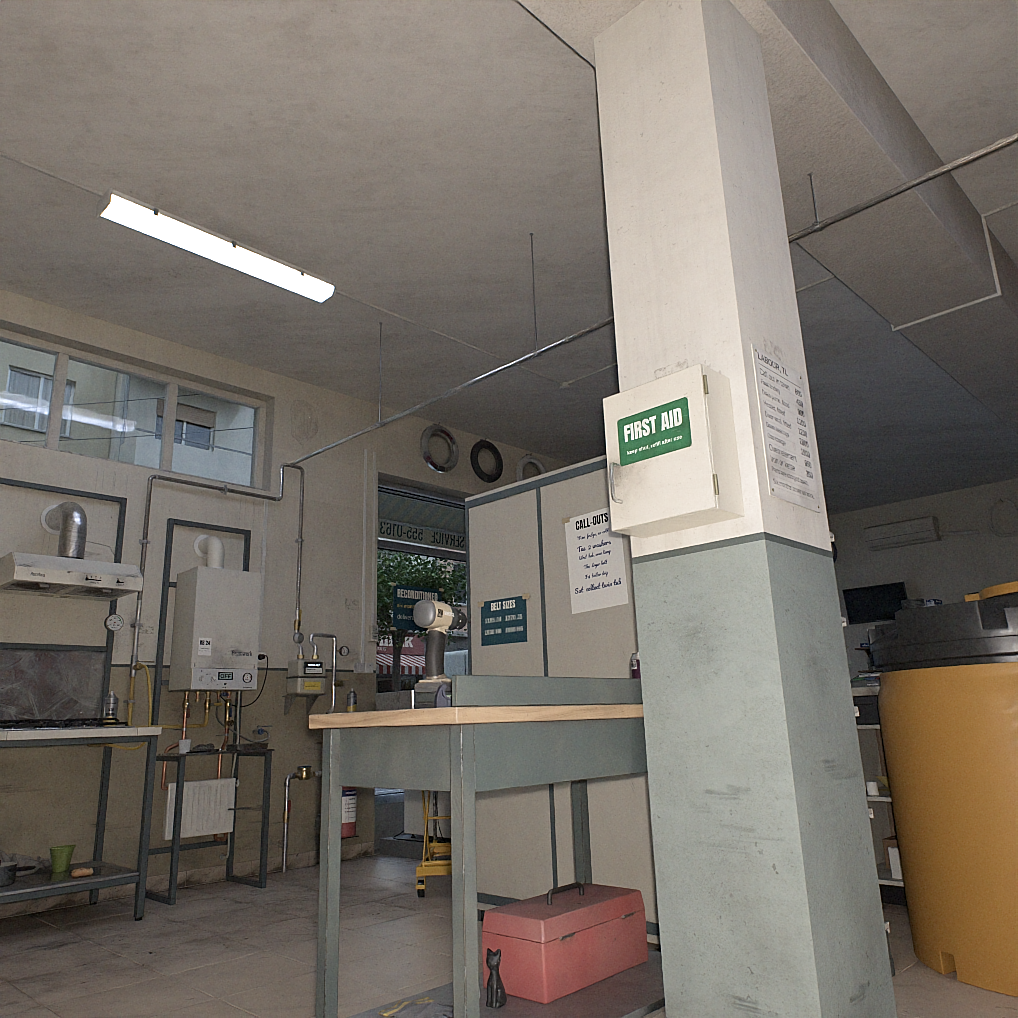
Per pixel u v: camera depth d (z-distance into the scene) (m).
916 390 6.424
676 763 1.840
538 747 1.680
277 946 3.248
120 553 4.651
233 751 4.484
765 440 1.874
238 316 4.916
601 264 4.487
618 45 2.364
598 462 3.484
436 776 1.598
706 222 2.033
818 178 3.122
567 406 6.507
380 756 1.731
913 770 2.777
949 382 6.288
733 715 1.761
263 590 5.282
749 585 1.785
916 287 3.958
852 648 9.969
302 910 3.876
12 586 4.011
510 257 4.389
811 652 1.828
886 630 3.278
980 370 4.965
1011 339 4.557
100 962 3.106
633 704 1.925
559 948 1.849
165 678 4.731
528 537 3.712
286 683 5.281
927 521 9.413
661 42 2.245
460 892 1.468
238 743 4.925
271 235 4.121
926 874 2.707
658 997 1.806
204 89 3.170
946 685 2.694
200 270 4.412
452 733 1.552
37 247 4.155
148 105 3.241
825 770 1.757
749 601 1.779
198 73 3.092
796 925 1.593
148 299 4.689
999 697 2.560
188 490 5.073
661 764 1.867
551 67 3.120
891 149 3.068
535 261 4.436
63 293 4.594
